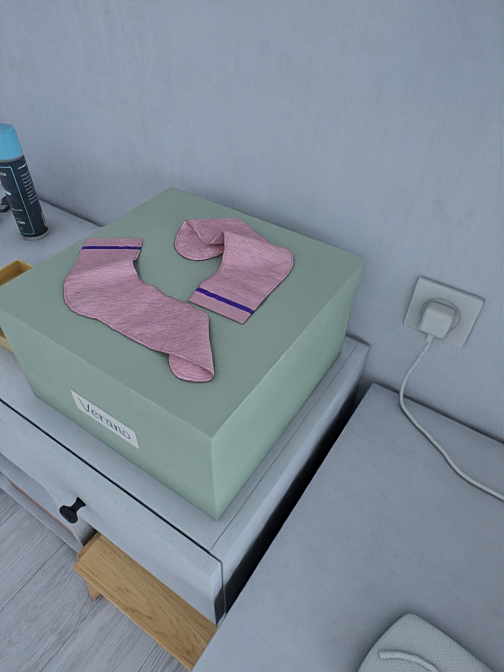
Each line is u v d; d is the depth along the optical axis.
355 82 0.509
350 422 0.692
